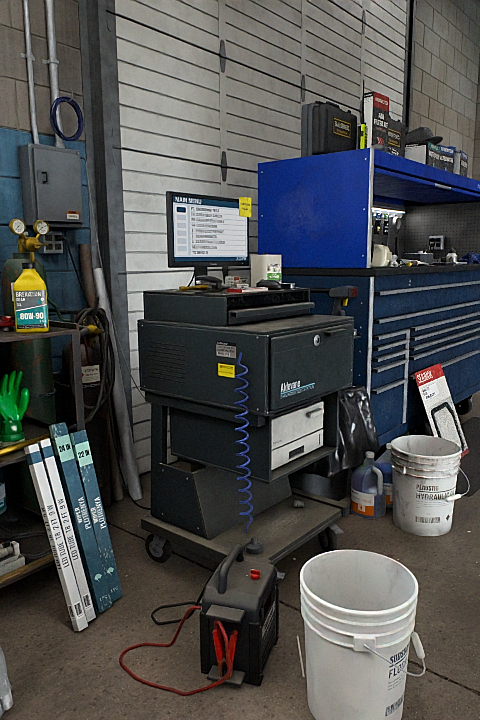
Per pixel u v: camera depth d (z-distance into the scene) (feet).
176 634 5.553
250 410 5.986
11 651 5.771
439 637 5.938
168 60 9.839
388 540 7.979
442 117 19.642
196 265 6.932
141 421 10.264
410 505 8.087
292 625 6.148
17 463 8.098
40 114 8.339
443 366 11.754
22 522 7.594
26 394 6.538
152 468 7.251
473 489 9.661
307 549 7.748
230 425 6.441
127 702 5.097
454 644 5.829
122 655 5.660
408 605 4.499
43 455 6.262
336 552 5.308
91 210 9.163
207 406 6.447
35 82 8.225
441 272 11.383
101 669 5.509
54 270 8.799
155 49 9.598
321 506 7.675
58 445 6.445
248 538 6.812
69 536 6.248
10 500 8.133
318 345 6.417
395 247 14.367
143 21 9.348
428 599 6.598
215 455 6.661
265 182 10.097
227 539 6.792
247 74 11.438
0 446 6.525
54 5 8.327
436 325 11.215
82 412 6.709
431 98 18.815
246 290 6.456
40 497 6.137
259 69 11.704
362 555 5.305
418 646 4.865
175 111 10.083
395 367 10.171
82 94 8.833
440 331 11.417
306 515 7.410
